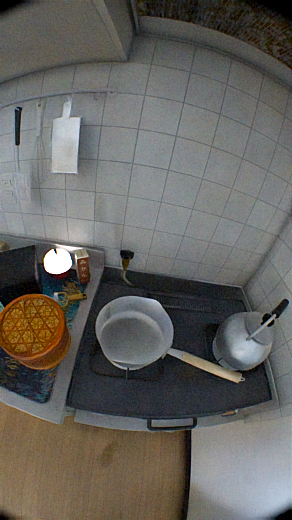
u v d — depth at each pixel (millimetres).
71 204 532
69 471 432
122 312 490
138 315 497
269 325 348
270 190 434
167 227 571
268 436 265
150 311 484
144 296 619
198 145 387
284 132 294
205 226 555
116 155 425
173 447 670
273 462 163
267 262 595
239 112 297
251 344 357
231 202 487
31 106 300
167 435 745
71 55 174
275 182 412
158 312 463
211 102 295
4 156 400
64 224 584
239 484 183
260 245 579
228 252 616
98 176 468
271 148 343
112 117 349
